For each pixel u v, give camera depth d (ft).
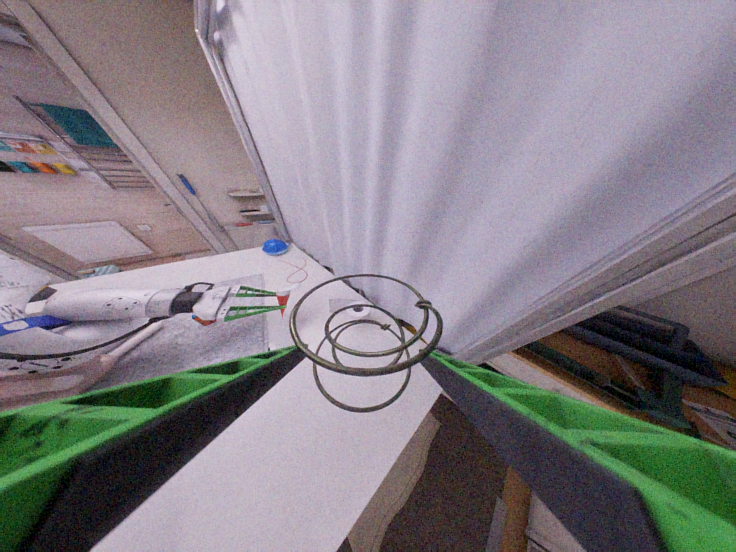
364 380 1.090
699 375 1.191
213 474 0.726
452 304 0.967
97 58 2.364
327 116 1.003
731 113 0.288
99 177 5.232
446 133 0.587
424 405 0.979
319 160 1.235
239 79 1.593
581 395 1.220
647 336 1.632
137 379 1.040
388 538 1.731
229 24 1.317
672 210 0.369
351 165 1.045
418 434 2.453
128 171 5.374
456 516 1.860
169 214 6.694
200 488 0.692
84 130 4.524
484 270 0.727
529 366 1.467
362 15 0.632
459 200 0.699
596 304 0.436
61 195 5.007
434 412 2.699
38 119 4.114
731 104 0.283
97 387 0.994
